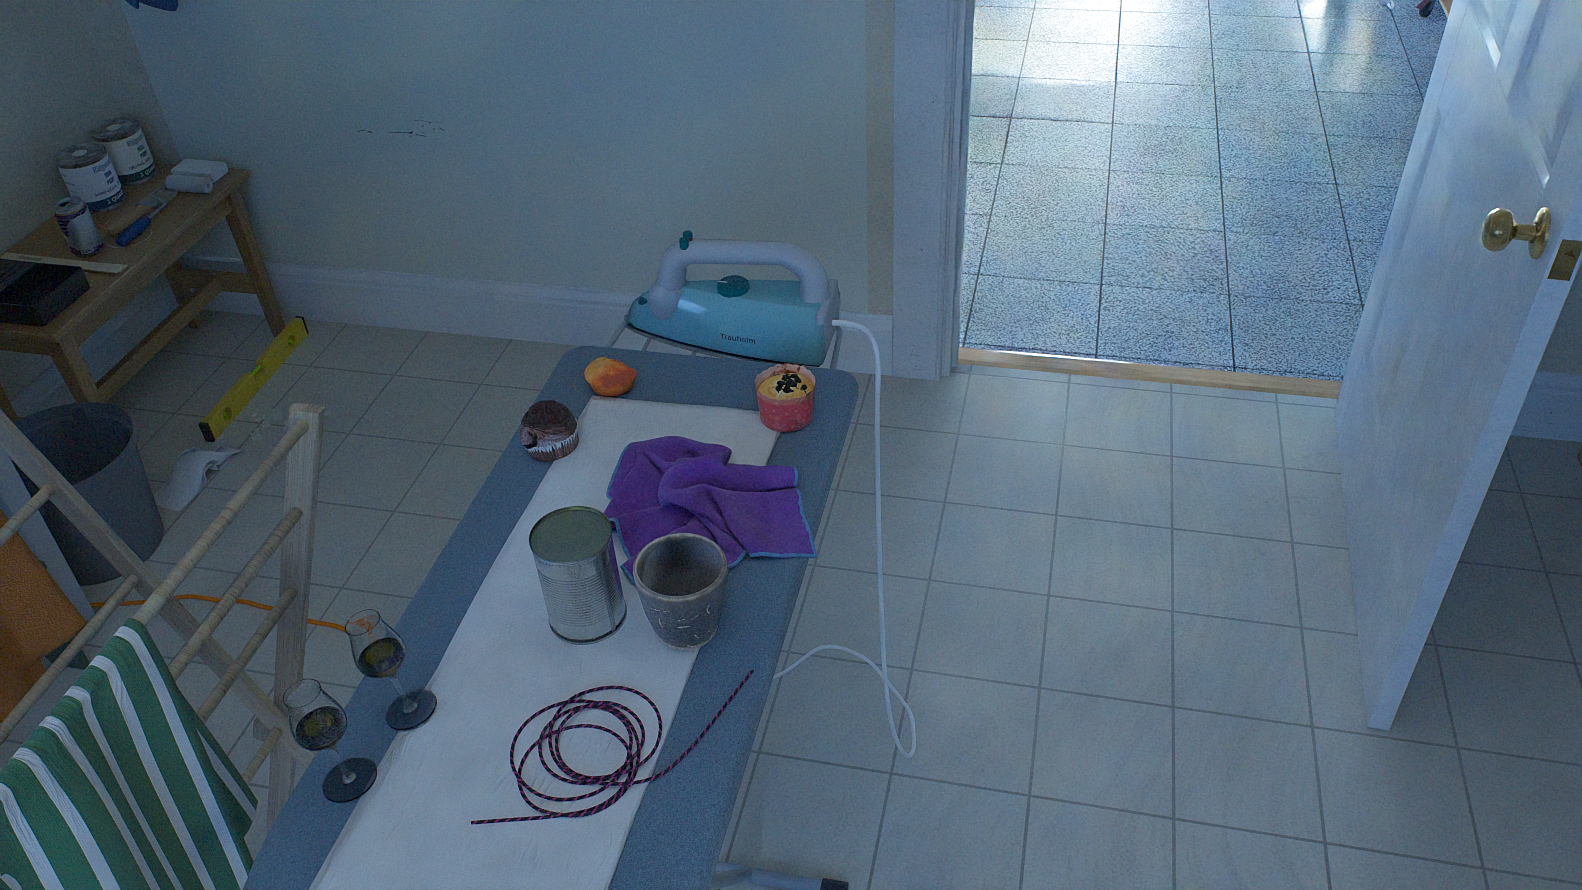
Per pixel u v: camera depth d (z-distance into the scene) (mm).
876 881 1967
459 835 1043
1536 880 1916
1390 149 3733
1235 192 3579
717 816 1050
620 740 1108
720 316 1561
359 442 2883
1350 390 2639
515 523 1340
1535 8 1739
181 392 3068
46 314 2484
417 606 1252
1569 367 2603
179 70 2909
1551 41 1664
